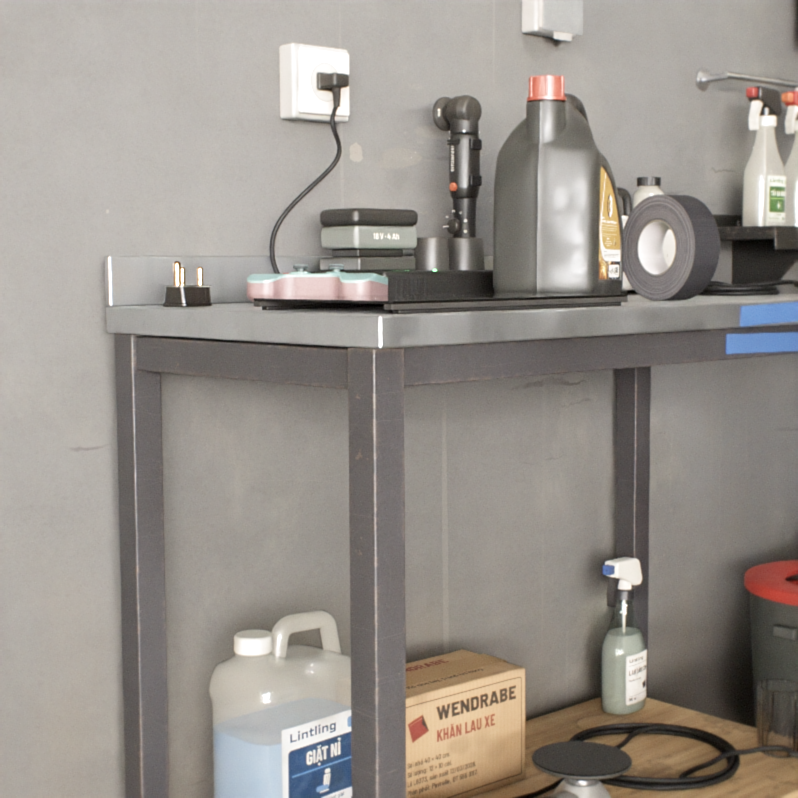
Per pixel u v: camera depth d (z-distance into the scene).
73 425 1.695
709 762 1.996
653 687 2.502
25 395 1.650
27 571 1.666
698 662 2.589
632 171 2.372
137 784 1.717
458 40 2.082
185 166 1.777
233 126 1.823
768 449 2.699
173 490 1.796
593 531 2.364
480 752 1.904
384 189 2.003
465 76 2.096
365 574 1.369
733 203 2.571
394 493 1.368
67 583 1.703
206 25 1.785
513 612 2.243
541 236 1.684
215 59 1.798
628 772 1.991
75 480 1.701
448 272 1.809
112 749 1.761
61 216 1.666
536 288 1.692
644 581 2.352
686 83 2.455
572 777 1.686
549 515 2.286
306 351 1.423
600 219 1.701
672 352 1.658
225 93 1.811
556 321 1.488
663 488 2.486
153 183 1.748
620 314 1.558
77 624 1.716
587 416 2.334
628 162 2.363
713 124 2.515
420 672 1.927
